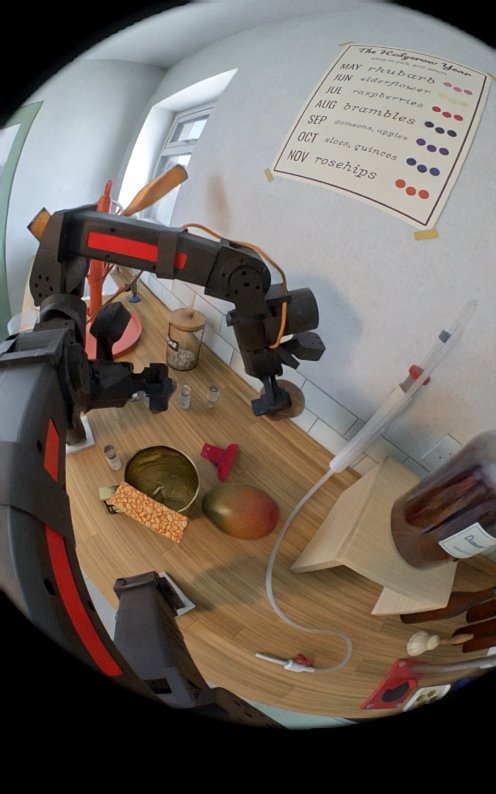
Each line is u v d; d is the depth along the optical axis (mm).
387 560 232
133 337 663
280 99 338
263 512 340
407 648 151
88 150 616
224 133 459
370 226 372
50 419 70
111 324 210
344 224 397
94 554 190
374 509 308
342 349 480
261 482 481
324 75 252
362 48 149
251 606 240
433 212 299
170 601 139
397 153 286
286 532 398
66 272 164
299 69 264
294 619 232
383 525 285
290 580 307
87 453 335
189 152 808
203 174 547
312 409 558
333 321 473
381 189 333
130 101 526
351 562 224
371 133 291
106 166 830
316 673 113
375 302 414
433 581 199
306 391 553
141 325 696
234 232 546
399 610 213
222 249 218
